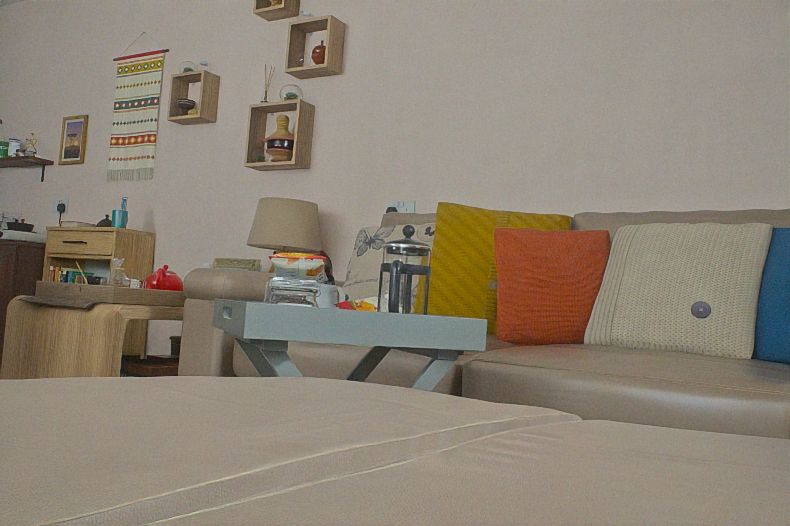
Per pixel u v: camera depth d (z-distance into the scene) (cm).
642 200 274.5
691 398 155.3
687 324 200.0
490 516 28.4
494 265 244.8
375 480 33.3
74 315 252.8
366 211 338.7
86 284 260.4
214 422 47.0
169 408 50.7
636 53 280.4
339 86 353.1
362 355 199.1
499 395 177.8
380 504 28.9
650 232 224.9
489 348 213.4
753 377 156.1
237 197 381.3
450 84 321.5
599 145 284.8
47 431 40.3
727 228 215.6
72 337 252.2
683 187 267.3
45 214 466.4
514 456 41.1
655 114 274.8
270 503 27.8
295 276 147.9
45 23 485.2
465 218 255.2
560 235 236.2
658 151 273.0
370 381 197.0
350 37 352.3
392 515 27.4
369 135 341.5
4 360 271.8
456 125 318.2
